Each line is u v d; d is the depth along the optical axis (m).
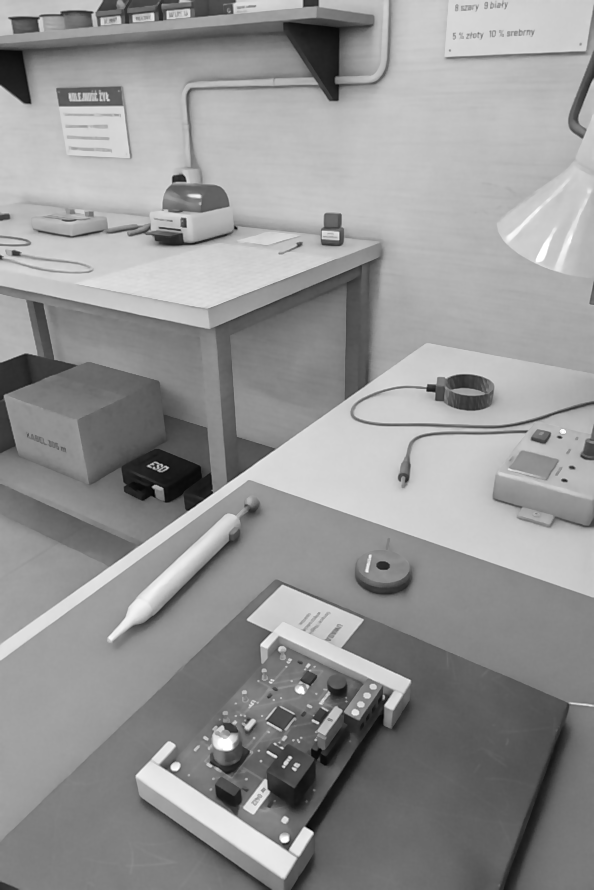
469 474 0.685
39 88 2.209
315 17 1.359
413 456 0.720
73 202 2.339
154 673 0.455
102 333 2.540
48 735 0.413
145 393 2.113
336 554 0.568
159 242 1.771
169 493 1.903
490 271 1.624
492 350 1.702
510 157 1.495
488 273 1.628
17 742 0.409
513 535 0.591
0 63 2.131
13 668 0.461
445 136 1.555
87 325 2.571
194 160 1.979
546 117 1.424
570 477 0.614
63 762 0.396
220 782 0.340
